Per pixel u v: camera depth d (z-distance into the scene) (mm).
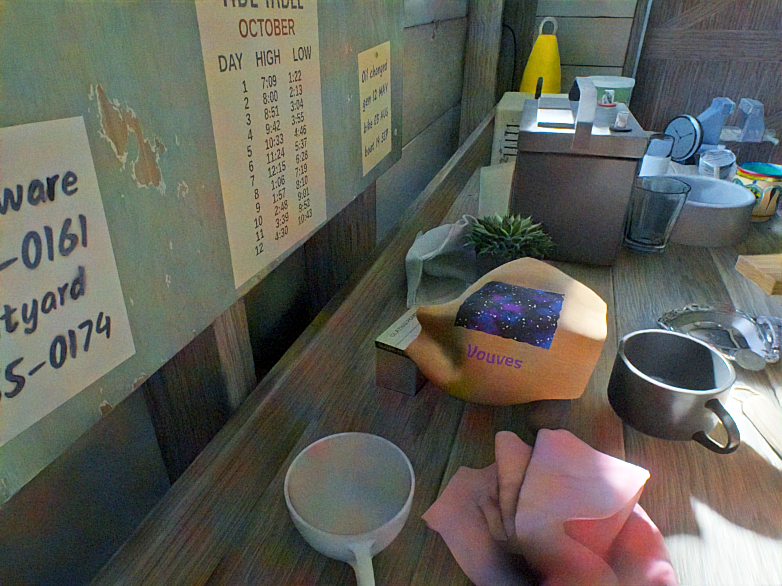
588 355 471
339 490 428
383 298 686
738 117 2384
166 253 290
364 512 420
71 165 224
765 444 493
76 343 241
